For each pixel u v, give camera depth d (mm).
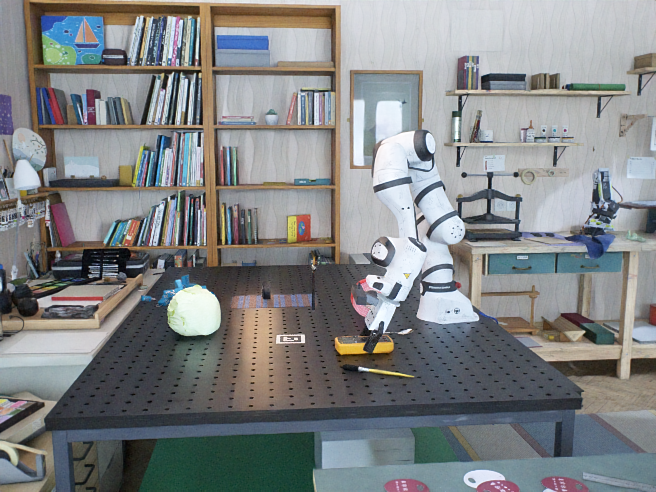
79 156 4032
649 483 1300
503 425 3296
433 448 2574
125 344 2005
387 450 2127
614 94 4098
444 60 4152
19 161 2975
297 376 1725
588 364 4237
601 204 3963
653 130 4113
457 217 2173
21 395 2219
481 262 3753
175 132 3790
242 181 4154
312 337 2077
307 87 3833
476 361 1844
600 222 3877
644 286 4539
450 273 2264
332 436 2136
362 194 4242
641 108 4329
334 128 3883
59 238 3846
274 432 1528
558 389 1631
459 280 4402
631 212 4441
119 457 2681
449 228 2149
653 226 4313
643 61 4150
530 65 4211
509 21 4152
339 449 2110
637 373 4068
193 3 3681
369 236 4292
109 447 2518
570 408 1580
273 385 1660
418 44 4120
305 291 2739
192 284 2627
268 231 4222
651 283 4541
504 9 4136
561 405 1577
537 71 4221
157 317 2322
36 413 1974
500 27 4152
